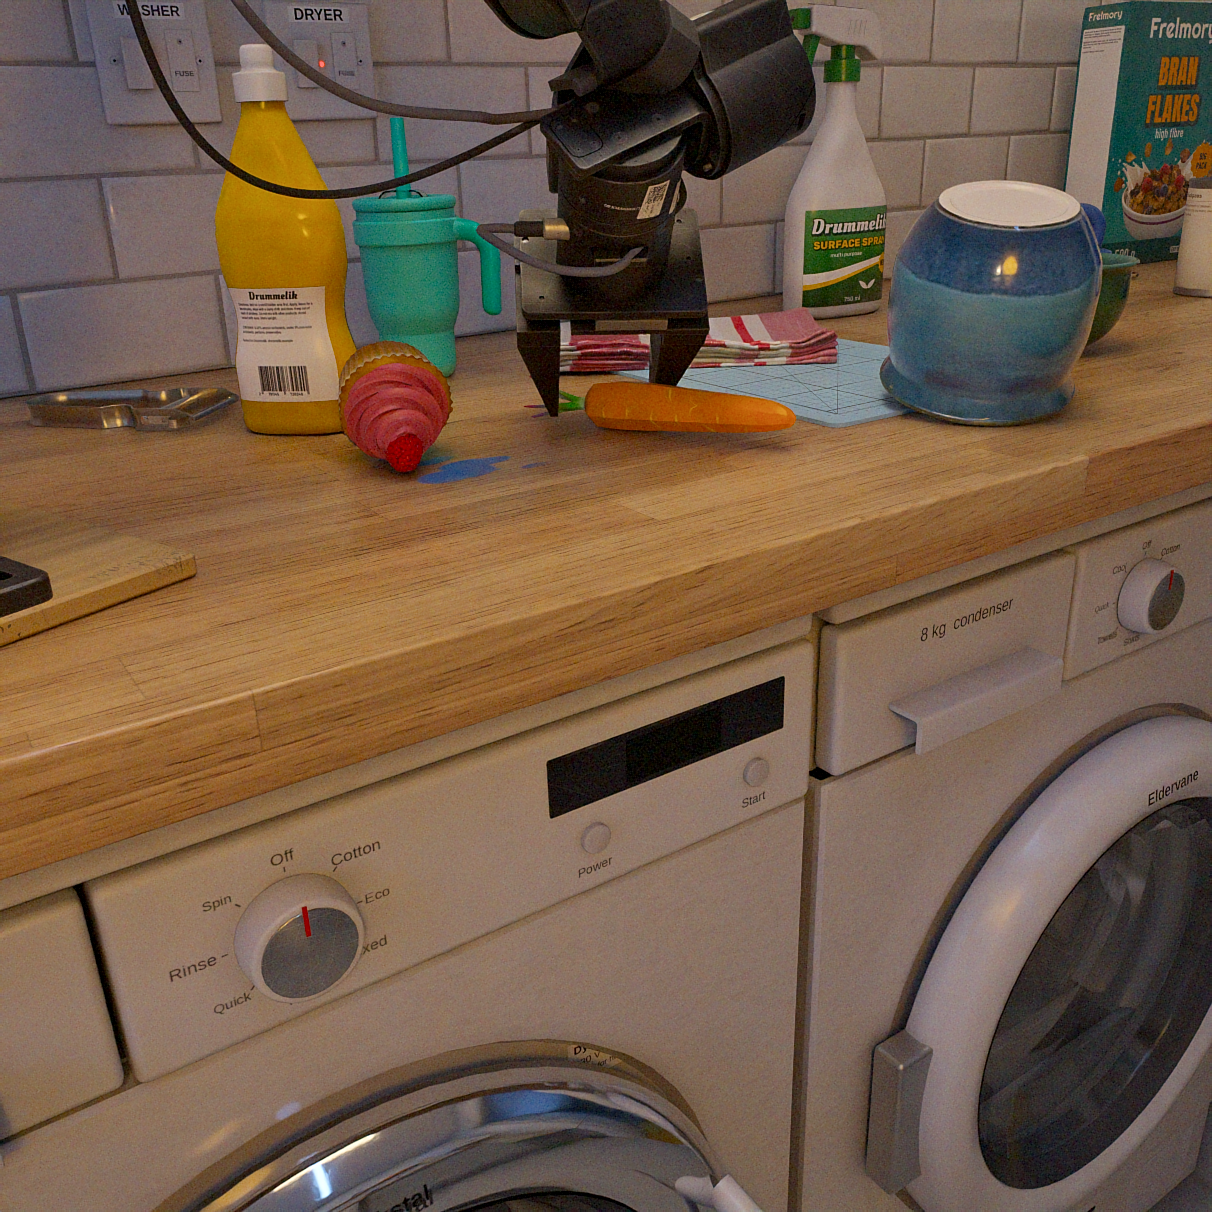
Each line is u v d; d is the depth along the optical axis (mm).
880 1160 794
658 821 587
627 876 594
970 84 1324
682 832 600
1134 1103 982
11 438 739
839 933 715
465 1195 526
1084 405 719
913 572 557
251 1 875
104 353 891
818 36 999
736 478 594
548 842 548
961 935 762
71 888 436
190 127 465
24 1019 427
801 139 1211
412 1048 545
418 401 614
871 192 1057
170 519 563
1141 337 934
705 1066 679
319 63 905
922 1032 770
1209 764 835
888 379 714
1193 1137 1195
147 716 366
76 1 812
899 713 661
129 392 800
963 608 679
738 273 1217
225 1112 495
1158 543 783
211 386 879
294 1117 527
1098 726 820
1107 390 756
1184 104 1348
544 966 578
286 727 391
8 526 525
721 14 543
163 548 488
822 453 634
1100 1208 1108
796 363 861
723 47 543
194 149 885
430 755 497
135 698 378
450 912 527
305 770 400
